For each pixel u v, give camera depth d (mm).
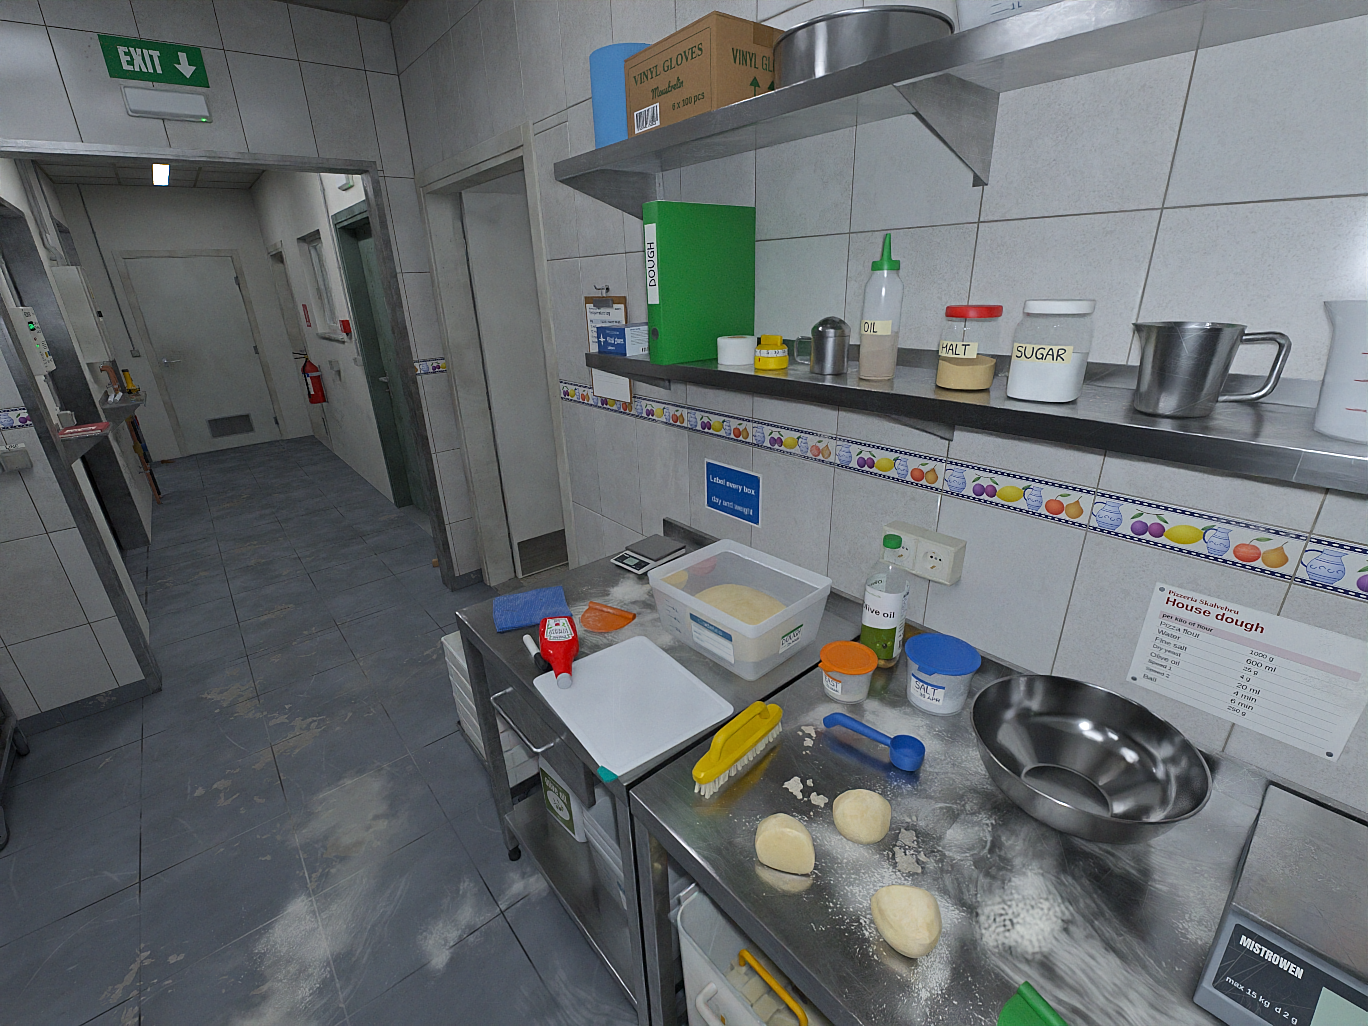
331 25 2398
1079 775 940
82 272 3922
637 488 2001
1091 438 716
